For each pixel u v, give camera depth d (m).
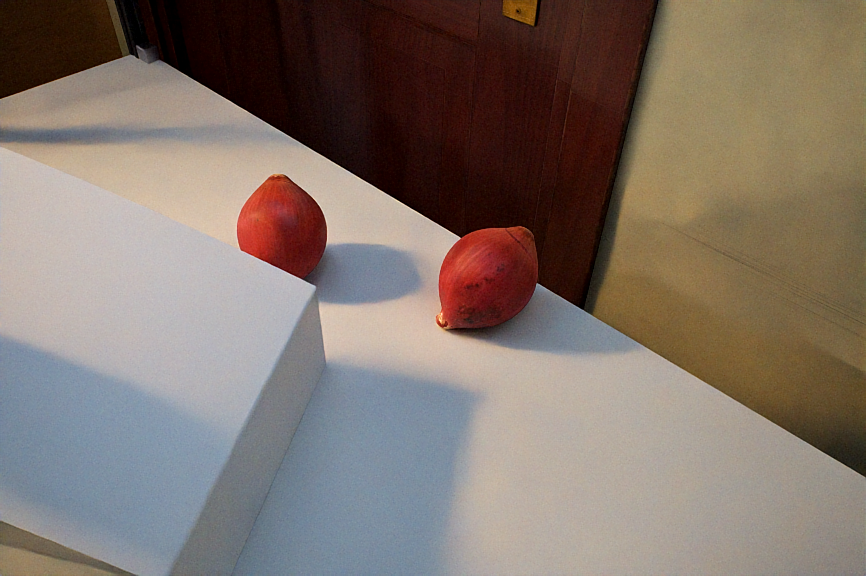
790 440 0.467
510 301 0.496
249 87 1.087
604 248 0.720
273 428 0.419
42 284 0.381
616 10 0.565
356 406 0.479
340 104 0.945
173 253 0.426
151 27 1.139
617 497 0.434
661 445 0.462
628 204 0.670
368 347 0.519
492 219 0.848
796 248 0.575
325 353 0.514
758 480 0.445
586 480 0.442
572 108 0.644
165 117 0.751
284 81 1.011
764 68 0.520
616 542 0.412
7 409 0.333
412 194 0.936
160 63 0.841
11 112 0.751
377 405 0.480
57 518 0.312
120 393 0.358
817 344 0.606
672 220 0.645
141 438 0.348
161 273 0.413
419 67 0.804
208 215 0.629
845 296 0.566
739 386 0.689
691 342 0.703
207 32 1.088
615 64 0.590
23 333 0.359
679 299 0.686
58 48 1.211
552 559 0.404
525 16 0.663
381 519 0.419
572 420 0.475
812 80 0.501
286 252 0.525
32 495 0.313
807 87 0.506
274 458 0.431
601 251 0.724
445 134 0.833
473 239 0.504
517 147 0.760
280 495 0.429
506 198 0.812
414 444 0.458
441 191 0.891
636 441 0.464
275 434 0.425
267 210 0.522
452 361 0.511
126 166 0.682
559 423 0.473
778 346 0.634
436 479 0.440
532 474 0.444
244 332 0.410
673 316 0.702
